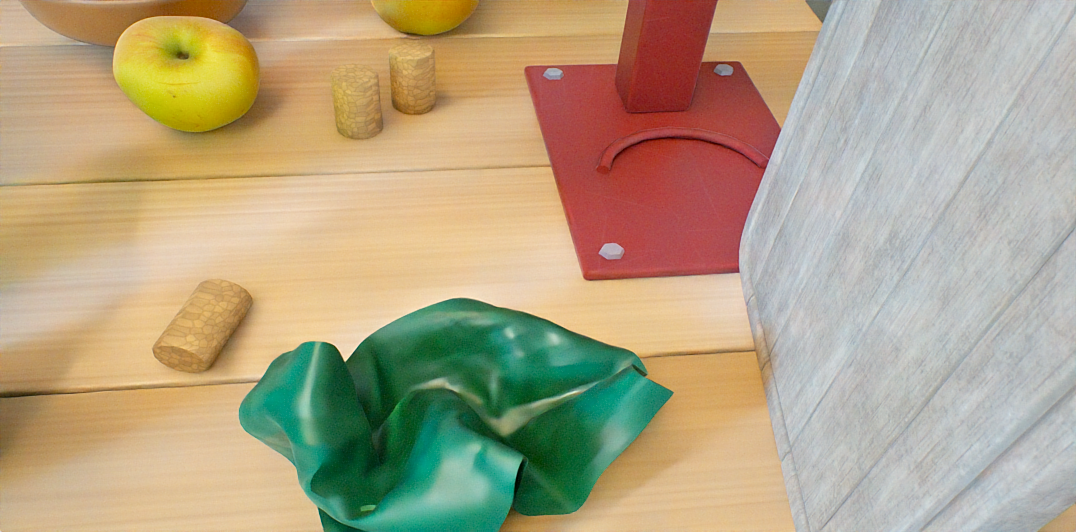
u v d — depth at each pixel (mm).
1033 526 225
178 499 354
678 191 495
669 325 433
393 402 383
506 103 562
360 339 417
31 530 342
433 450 323
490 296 441
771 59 615
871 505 287
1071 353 193
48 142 512
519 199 495
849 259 315
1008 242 219
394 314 430
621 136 530
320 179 500
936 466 248
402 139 530
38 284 433
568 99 555
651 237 467
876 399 288
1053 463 199
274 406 330
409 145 526
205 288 407
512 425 382
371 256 458
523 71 589
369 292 439
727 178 505
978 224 233
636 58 515
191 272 443
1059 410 197
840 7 336
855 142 314
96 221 467
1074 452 193
